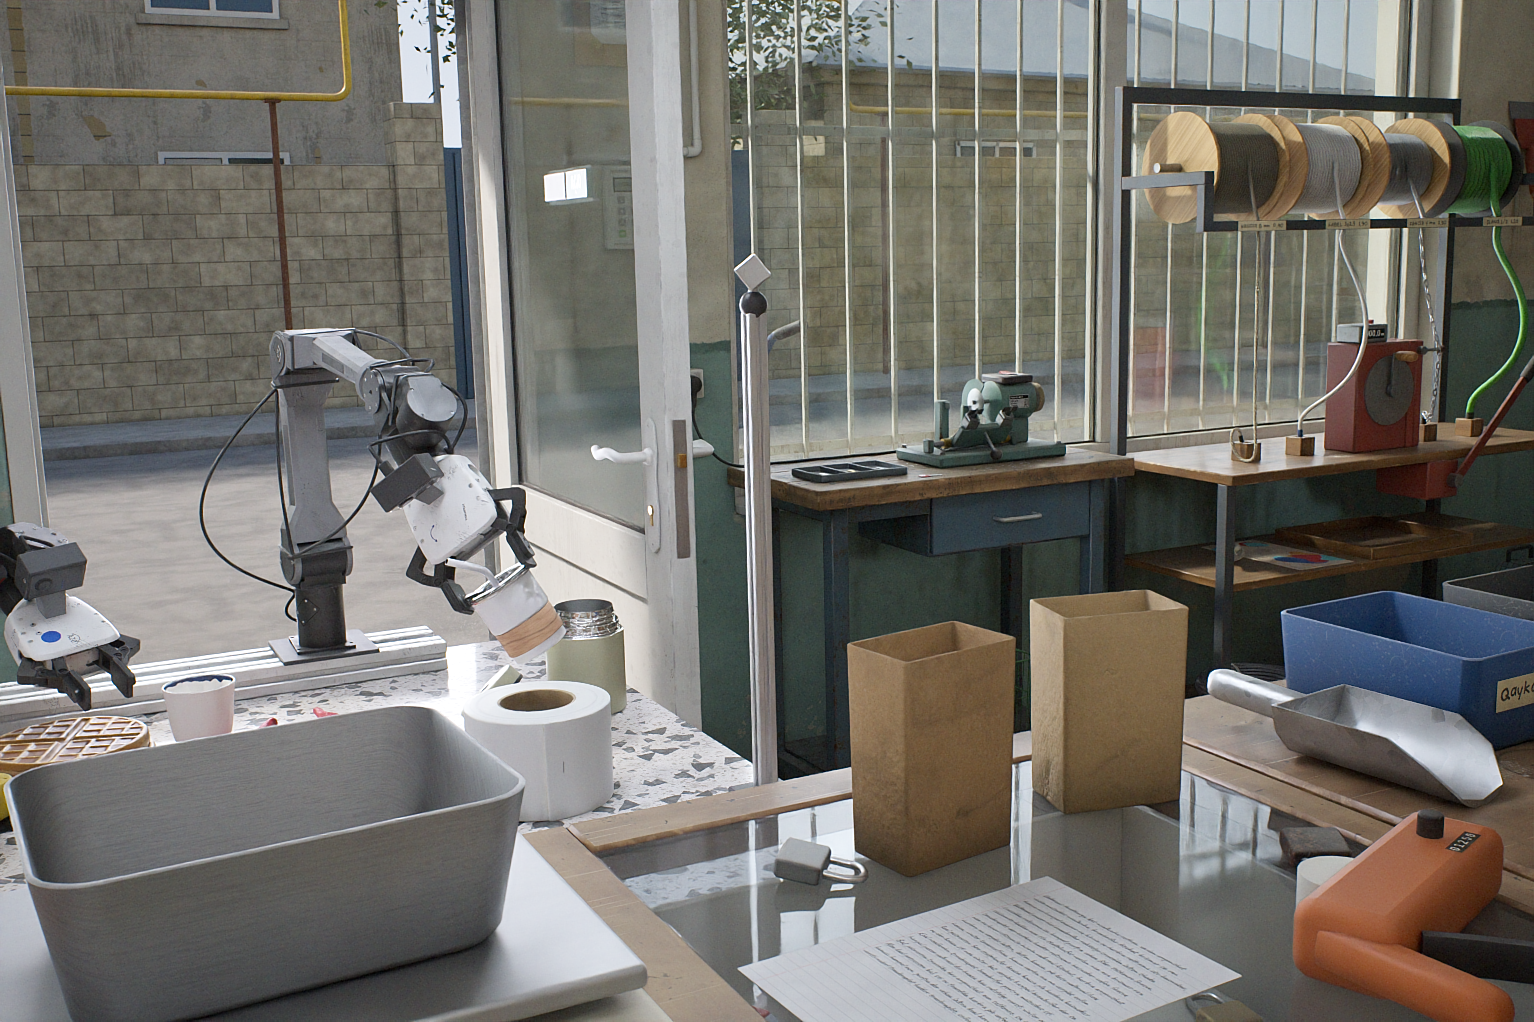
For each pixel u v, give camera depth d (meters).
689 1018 0.826
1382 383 3.735
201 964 0.623
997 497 3.224
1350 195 3.744
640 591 2.451
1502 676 1.196
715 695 3.426
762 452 1.524
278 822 0.785
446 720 0.790
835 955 0.901
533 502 2.902
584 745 1.556
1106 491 3.868
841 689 3.109
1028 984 0.860
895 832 1.012
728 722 3.451
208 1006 0.630
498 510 1.734
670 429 2.296
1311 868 0.915
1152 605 1.160
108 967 0.604
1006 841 1.057
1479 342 4.441
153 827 0.755
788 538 3.456
